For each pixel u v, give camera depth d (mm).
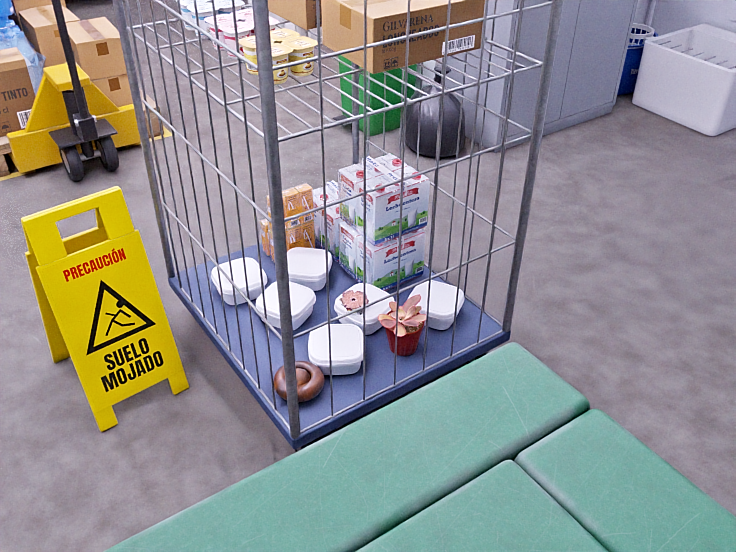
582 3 3128
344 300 2028
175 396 2095
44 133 3044
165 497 1820
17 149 3014
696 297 2468
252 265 2207
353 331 1967
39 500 1812
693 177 3131
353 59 1604
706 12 3768
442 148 3192
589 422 239
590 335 2311
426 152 3229
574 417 244
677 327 2344
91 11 4942
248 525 207
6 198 2974
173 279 2264
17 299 2449
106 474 1875
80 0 5142
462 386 251
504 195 3005
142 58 4241
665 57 3491
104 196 1840
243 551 201
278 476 221
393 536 205
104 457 1919
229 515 210
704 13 3779
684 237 2760
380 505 213
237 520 209
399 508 212
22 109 3087
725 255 2666
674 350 2257
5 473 1877
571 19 3139
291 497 215
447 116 3146
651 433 1990
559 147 3352
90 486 1846
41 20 3417
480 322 1981
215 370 2180
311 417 1811
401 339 1933
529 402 246
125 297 1935
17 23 3662
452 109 3153
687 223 2838
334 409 1833
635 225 2826
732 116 3441
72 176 3022
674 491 217
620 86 3799
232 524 208
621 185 3074
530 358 263
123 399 2000
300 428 1783
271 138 1279
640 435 1984
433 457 227
